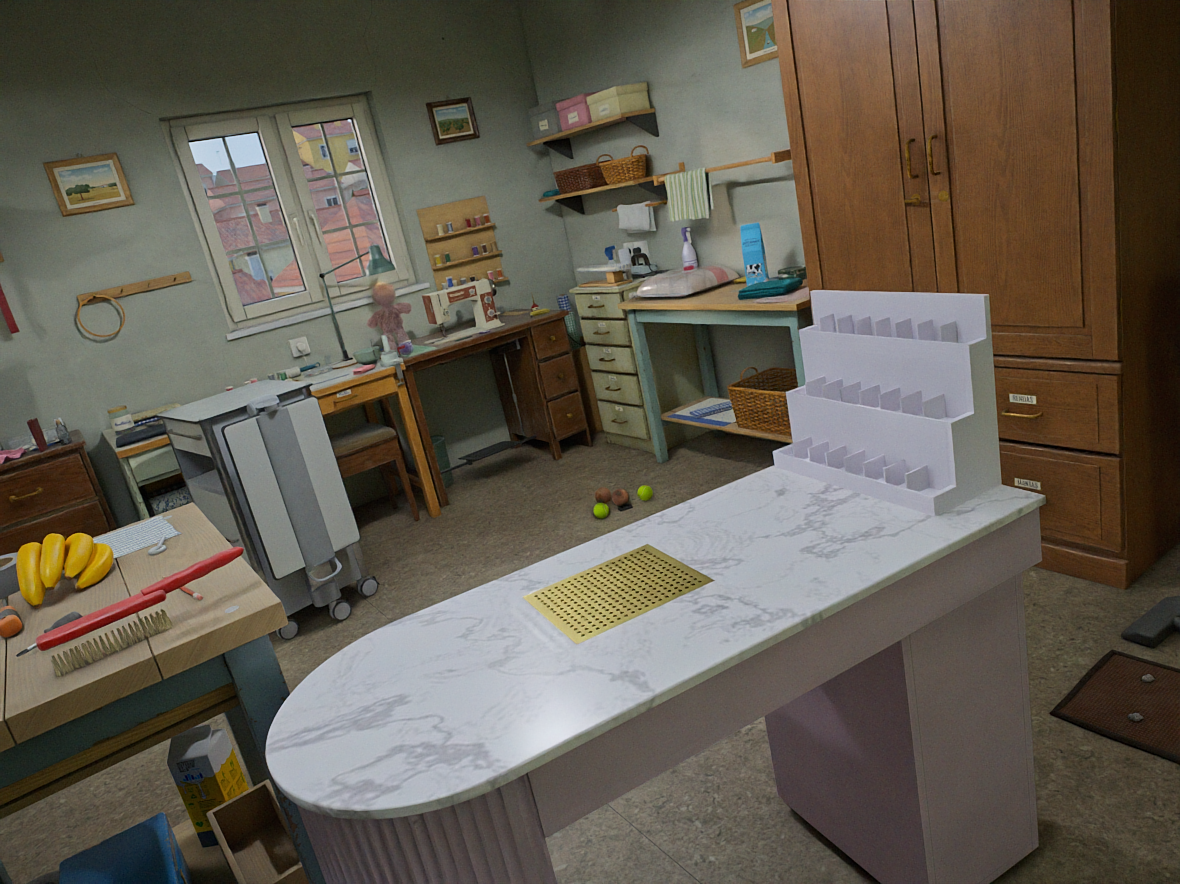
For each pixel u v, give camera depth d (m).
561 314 4.343
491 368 4.777
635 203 4.325
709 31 3.549
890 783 1.444
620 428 4.403
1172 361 2.323
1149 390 2.268
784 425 3.426
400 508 4.272
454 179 4.503
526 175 4.739
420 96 4.340
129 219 3.688
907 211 2.504
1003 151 2.211
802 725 1.642
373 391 3.762
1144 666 2.014
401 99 4.287
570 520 3.654
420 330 4.509
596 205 4.603
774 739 1.761
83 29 3.505
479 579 3.272
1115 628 2.189
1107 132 1.996
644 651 1.129
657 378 4.192
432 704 1.112
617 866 1.777
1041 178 2.156
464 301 4.629
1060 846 1.602
